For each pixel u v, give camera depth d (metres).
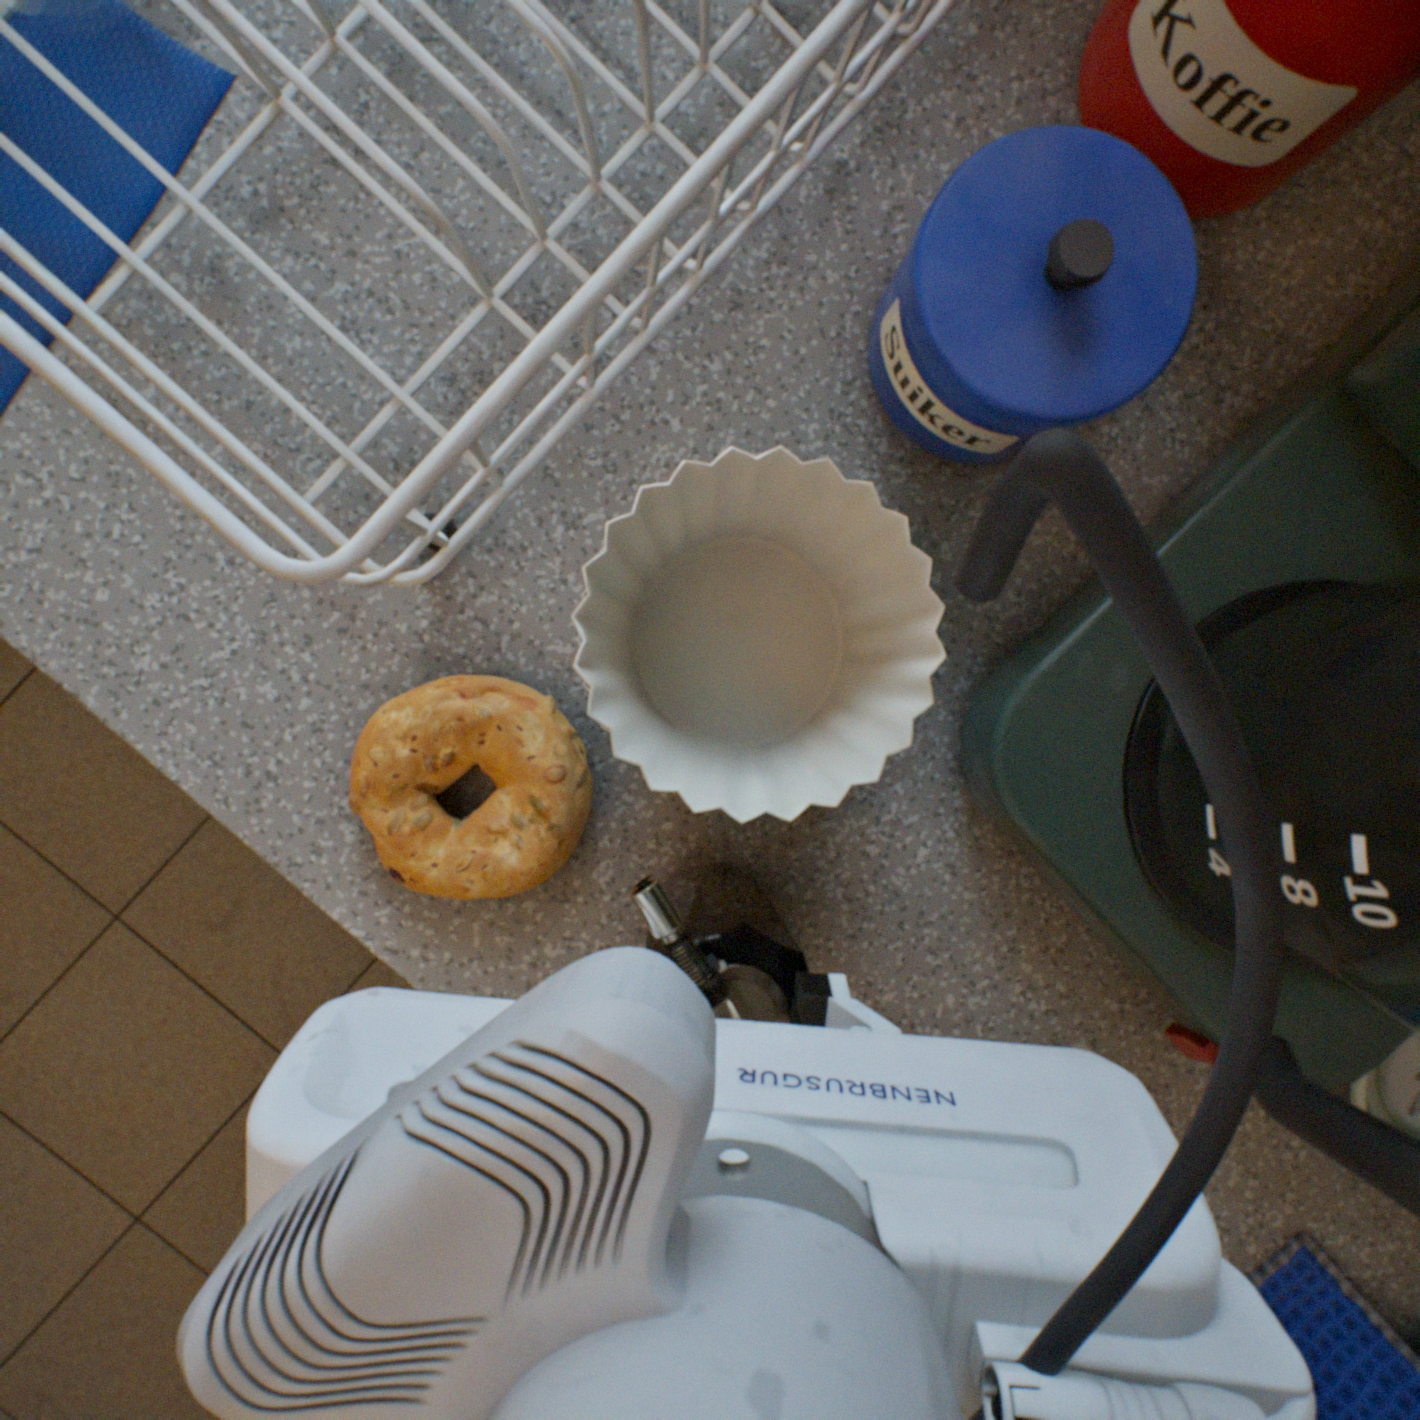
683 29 0.369
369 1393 0.128
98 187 0.357
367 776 0.347
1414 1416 0.378
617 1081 0.115
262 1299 0.125
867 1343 0.124
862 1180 0.177
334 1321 0.124
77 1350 1.279
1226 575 0.343
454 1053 0.134
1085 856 0.344
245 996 1.271
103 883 1.253
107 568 0.364
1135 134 0.355
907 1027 0.392
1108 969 0.397
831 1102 0.201
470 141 0.365
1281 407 0.362
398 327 0.367
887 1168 0.185
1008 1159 0.190
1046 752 0.341
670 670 0.330
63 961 1.254
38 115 0.355
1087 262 0.287
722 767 0.305
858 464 0.380
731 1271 0.129
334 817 0.373
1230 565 0.343
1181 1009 0.357
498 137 0.276
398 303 0.366
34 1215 1.267
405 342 0.367
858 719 0.304
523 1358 0.125
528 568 0.374
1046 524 0.386
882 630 0.301
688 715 0.331
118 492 0.363
